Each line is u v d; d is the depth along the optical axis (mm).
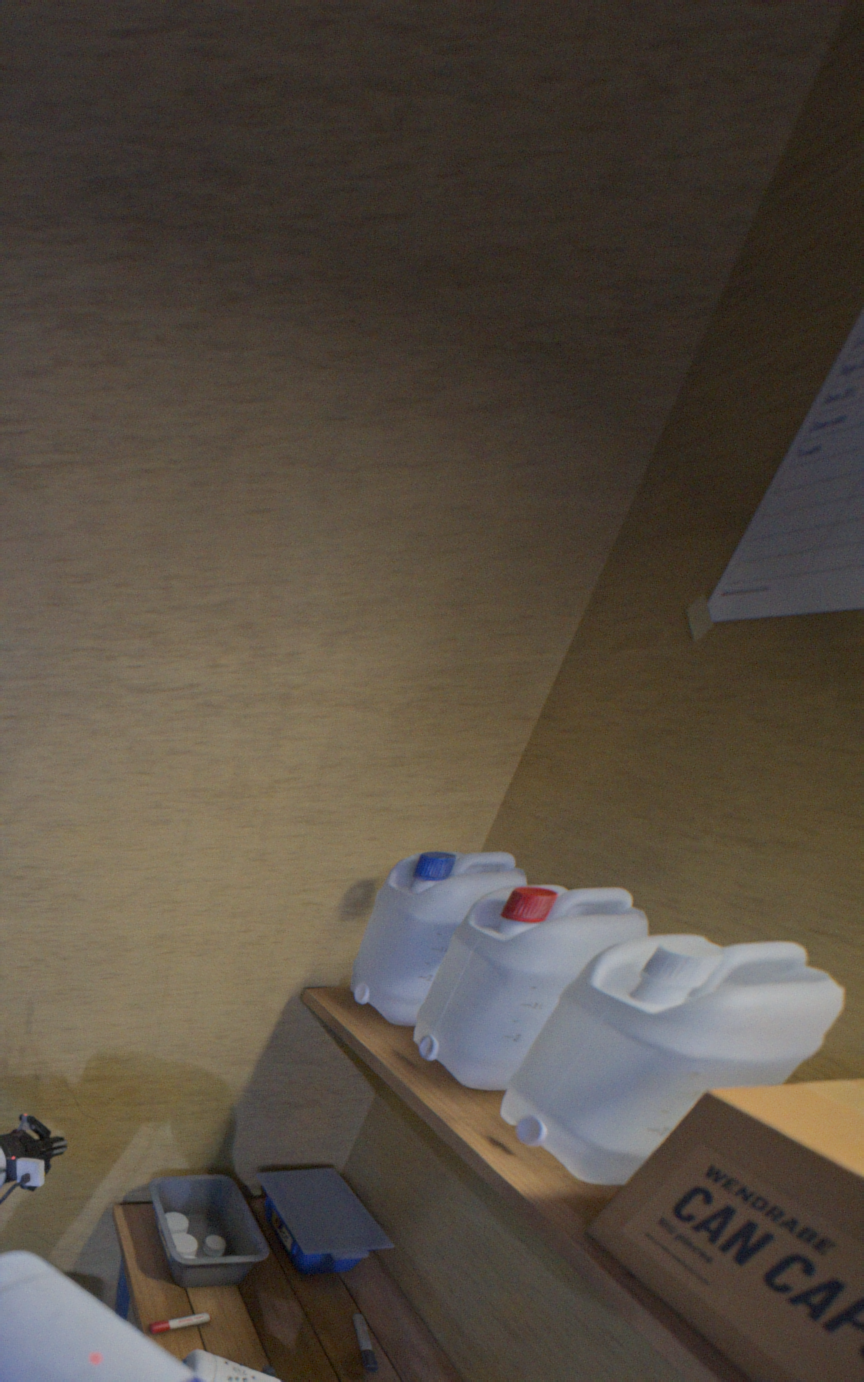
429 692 835
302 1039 1189
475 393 663
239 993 1120
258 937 1052
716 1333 490
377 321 629
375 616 781
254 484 701
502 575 760
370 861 977
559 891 743
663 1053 541
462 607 779
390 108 552
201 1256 1302
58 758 869
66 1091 1248
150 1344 348
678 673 683
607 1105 590
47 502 704
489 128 560
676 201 589
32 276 603
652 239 603
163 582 752
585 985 604
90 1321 344
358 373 651
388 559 747
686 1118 502
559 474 705
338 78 541
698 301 629
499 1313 982
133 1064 1212
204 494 705
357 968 979
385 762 888
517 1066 751
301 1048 1203
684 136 567
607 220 595
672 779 694
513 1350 958
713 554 645
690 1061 532
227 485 701
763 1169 453
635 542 721
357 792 912
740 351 614
